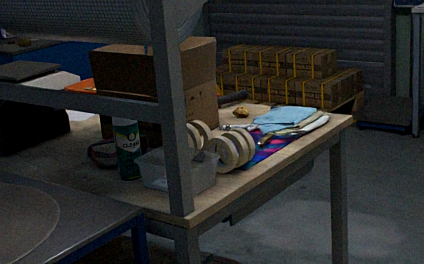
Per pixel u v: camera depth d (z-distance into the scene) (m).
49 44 3.891
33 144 1.967
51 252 1.273
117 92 2.009
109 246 2.540
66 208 1.467
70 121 2.195
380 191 3.401
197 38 1.967
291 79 4.536
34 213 1.448
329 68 4.544
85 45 4.115
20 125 1.919
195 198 1.510
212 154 1.659
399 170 3.643
